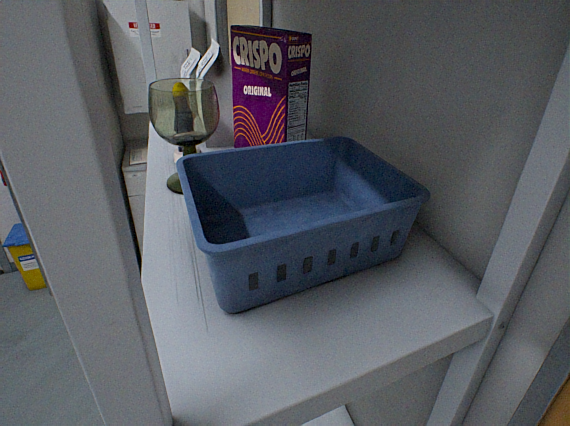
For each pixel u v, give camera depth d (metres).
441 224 0.450
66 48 0.103
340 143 0.523
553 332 0.322
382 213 0.339
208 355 0.287
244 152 0.453
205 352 0.289
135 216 2.376
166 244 0.413
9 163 0.109
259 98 0.565
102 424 1.746
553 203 0.288
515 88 0.328
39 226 0.122
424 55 0.438
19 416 1.742
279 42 0.488
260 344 0.300
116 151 2.235
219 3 1.892
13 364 1.987
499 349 0.385
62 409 1.794
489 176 0.369
